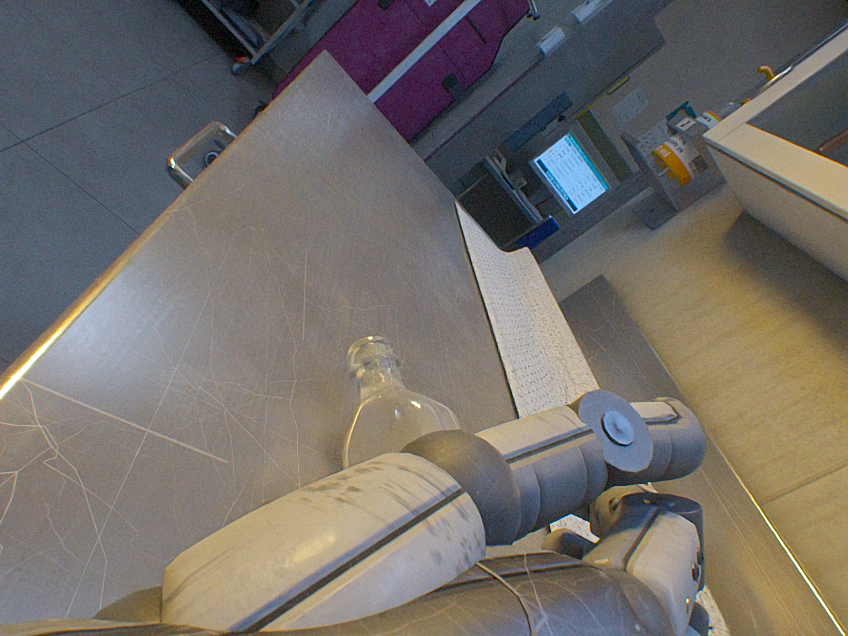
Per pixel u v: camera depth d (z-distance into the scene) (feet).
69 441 0.398
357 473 0.204
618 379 2.139
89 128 5.382
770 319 1.921
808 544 1.412
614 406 0.287
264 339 0.663
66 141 4.997
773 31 10.764
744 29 10.735
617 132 11.742
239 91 9.256
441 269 1.512
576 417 0.272
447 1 6.607
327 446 0.635
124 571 0.375
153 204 5.469
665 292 2.361
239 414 0.553
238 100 8.973
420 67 6.968
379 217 1.341
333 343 0.790
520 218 12.504
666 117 11.593
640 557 0.230
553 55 5.858
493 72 7.135
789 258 2.035
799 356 1.760
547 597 0.176
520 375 1.448
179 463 0.461
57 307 3.865
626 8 5.636
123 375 0.470
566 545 0.427
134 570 0.380
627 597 0.199
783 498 1.522
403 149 2.137
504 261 2.315
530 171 12.136
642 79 11.185
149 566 0.390
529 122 6.447
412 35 6.798
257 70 10.723
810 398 1.650
